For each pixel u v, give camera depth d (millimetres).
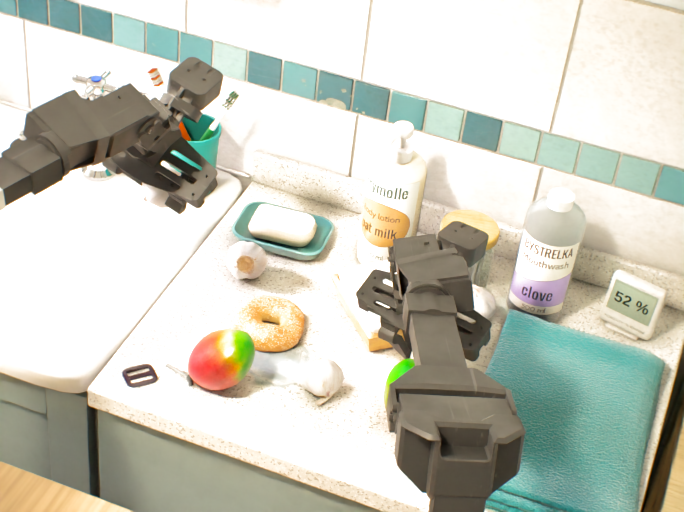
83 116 1227
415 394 1052
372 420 1464
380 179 1582
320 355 1540
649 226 1622
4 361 1493
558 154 1611
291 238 1671
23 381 1524
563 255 1546
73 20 1774
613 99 1539
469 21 1551
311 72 1678
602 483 1391
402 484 1393
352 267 1598
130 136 1256
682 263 1635
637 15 1468
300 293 1626
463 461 983
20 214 1819
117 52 1777
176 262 1653
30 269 1830
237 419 1447
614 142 1572
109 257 1793
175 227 1710
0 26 1829
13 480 1459
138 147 1320
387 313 1401
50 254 1830
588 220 1651
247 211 1727
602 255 1661
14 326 1535
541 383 1507
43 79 1856
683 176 1564
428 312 1186
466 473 986
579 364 1538
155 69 1688
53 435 1563
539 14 1513
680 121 1524
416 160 1597
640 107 1532
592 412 1476
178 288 1614
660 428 1494
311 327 1578
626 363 1541
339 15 1614
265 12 1651
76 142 1208
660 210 1603
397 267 1266
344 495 1405
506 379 1503
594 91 1543
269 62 1693
